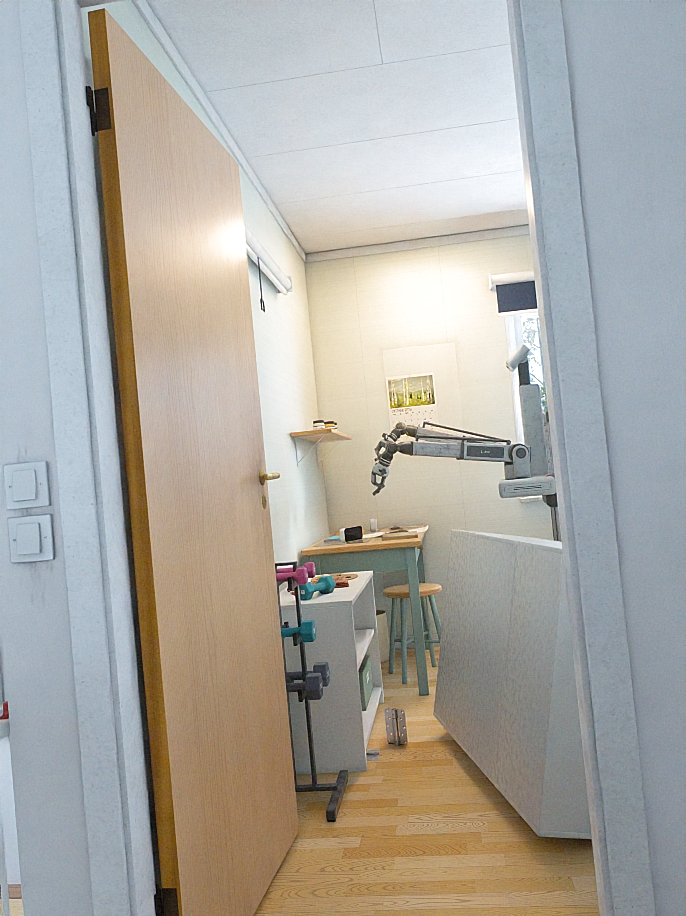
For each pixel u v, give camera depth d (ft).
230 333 7.214
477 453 13.075
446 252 15.832
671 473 4.370
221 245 7.208
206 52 8.456
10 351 4.874
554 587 7.088
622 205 4.432
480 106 10.321
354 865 7.074
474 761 8.679
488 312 15.704
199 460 6.154
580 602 4.418
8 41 4.917
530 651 7.471
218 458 6.578
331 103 9.858
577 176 4.425
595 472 4.380
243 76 9.018
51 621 4.806
